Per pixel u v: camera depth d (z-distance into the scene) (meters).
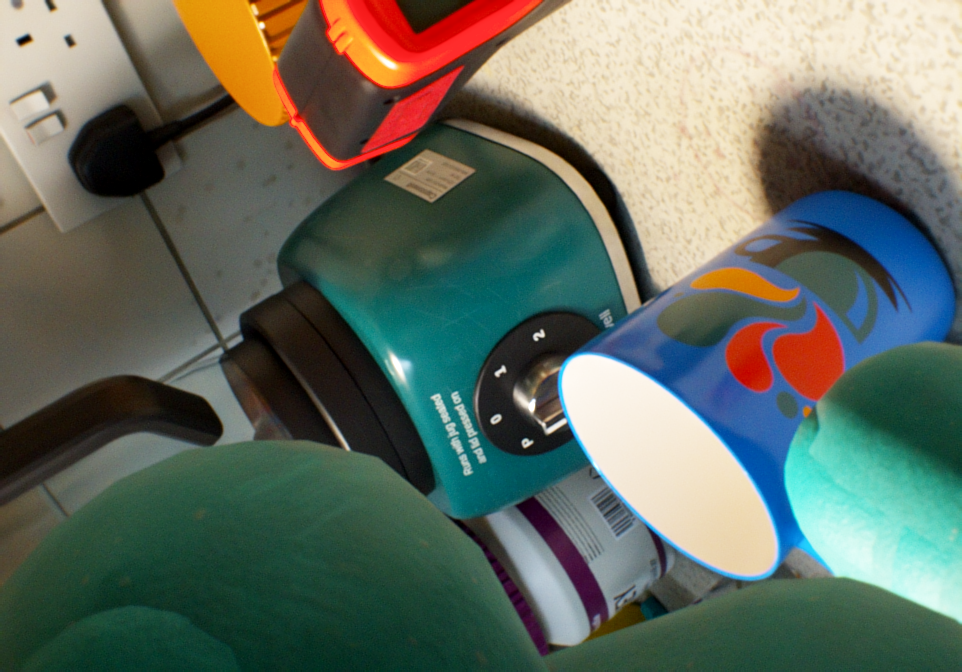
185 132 0.688
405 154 0.560
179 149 0.689
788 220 0.350
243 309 0.765
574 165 0.519
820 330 0.316
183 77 0.671
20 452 0.408
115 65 0.635
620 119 0.462
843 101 0.346
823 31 0.336
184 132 0.688
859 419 0.078
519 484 0.525
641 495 0.375
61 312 0.689
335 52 0.252
